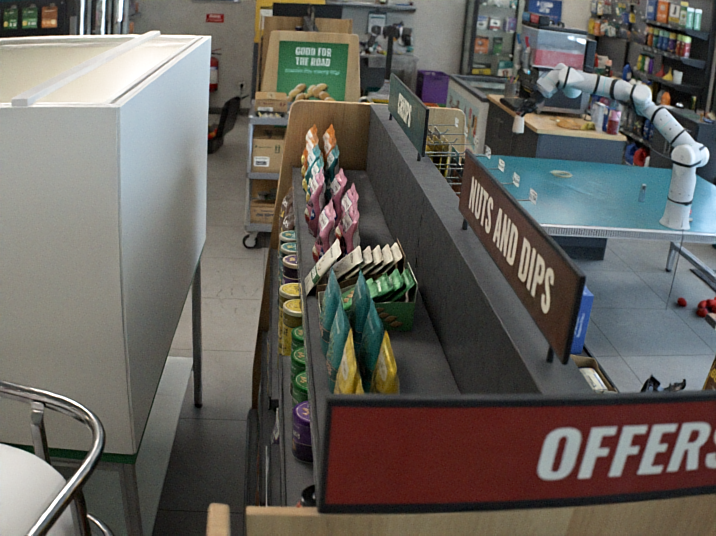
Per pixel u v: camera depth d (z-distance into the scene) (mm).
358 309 1339
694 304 4620
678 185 3579
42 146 1392
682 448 702
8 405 1611
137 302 1665
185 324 3926
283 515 687
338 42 5122
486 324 1159
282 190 2686
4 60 2646
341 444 661
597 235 3556
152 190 1777
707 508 741
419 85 8798
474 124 6289
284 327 1802
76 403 1097
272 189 5334
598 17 8800
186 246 2430
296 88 5223
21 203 1433
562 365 964
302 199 2304
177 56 2091
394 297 1480
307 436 1382
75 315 1533
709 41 6303
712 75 6400
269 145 4739
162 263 1981
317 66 5175
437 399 653
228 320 4006
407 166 1846
